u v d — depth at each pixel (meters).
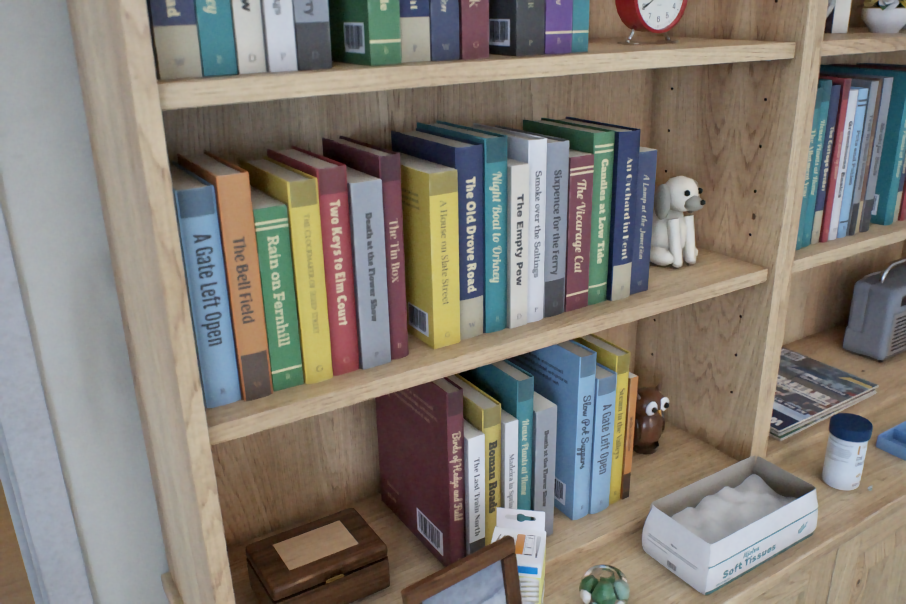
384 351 0.853
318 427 1.100
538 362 1.113
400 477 1.098
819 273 1.657
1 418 0.904
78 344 0.936
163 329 0.699
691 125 1.198
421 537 1.080
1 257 0.851
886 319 1.539
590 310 0.993
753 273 1.117
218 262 0.733
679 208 1.112
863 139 1.220
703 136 1.183
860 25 1.486
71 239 0.897
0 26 0.799
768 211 1.113
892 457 1.290
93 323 0.938
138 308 0.799
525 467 1.030
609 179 0.964
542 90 1.134
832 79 1.172
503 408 1.020
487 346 0.897
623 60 0.873
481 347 0.895
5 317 0.871
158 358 0.756
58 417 0.948
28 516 0.953
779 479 1.147
